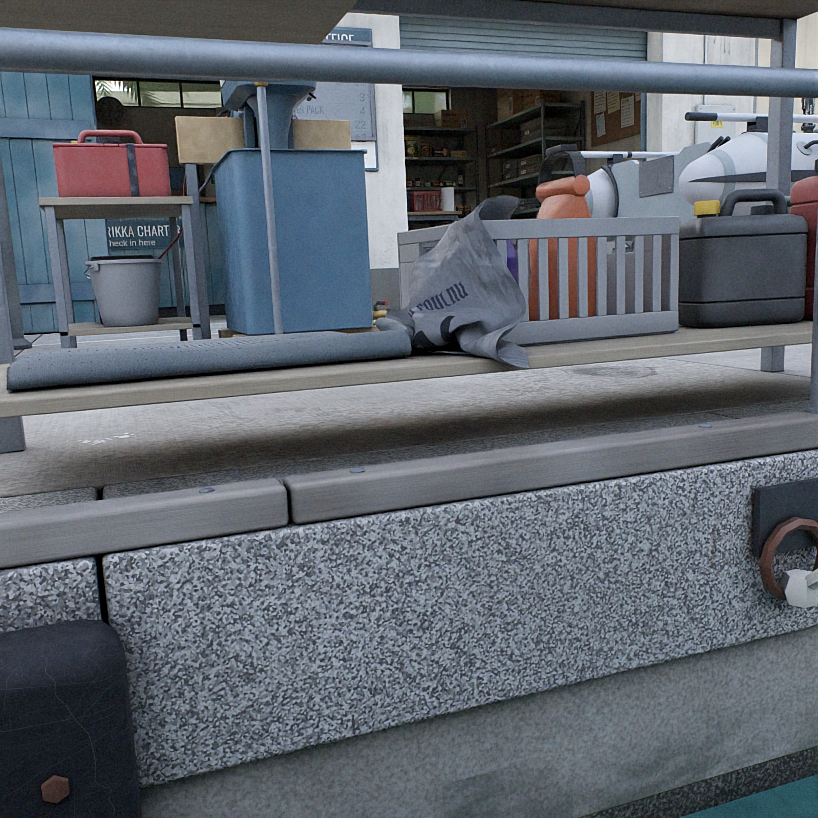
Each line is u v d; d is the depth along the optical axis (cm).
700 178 334.5
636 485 110.6
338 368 113.1
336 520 97.3
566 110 892.9
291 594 95.8
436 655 103.7
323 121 326.8
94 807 82.9
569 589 109.3
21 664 79.8
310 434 150.9
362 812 106.2
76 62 82.0
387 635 100.9
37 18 114.2
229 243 290.9
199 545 91.5
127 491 115.4
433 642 103.3
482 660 106.2
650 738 121.1
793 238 149.1
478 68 96.0
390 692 102.2
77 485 120.2
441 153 986.4
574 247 142.9
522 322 130.5
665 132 656.8
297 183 271.6
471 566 103.6
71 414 187.3
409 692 103.2
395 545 99.6
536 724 113.6
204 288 320.7
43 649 81.1
